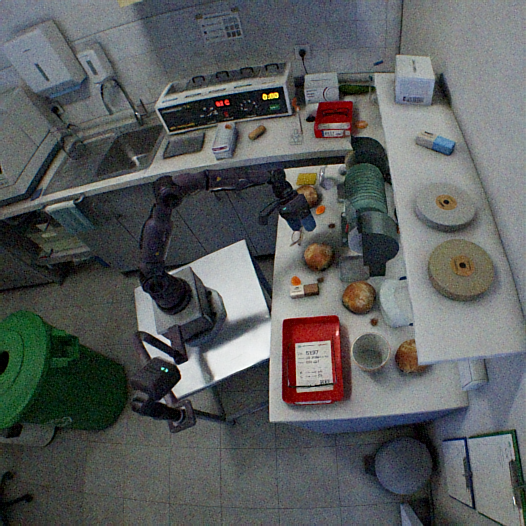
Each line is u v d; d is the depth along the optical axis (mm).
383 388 912
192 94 1246
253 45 1316
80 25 980
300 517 1494
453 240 586
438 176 688
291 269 1065
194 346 1087
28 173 1203
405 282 1054
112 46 1120
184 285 973
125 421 1641
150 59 1245
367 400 897
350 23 1282
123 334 1874
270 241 1905
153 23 1087
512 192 549
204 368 1064
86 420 1405
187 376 1048
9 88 1093
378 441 1678
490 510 700
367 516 1510
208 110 1305
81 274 2063
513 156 523
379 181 963
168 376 488
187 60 1307
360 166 965
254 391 1767
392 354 955
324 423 1022
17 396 971
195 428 1659
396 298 1030
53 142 1346
